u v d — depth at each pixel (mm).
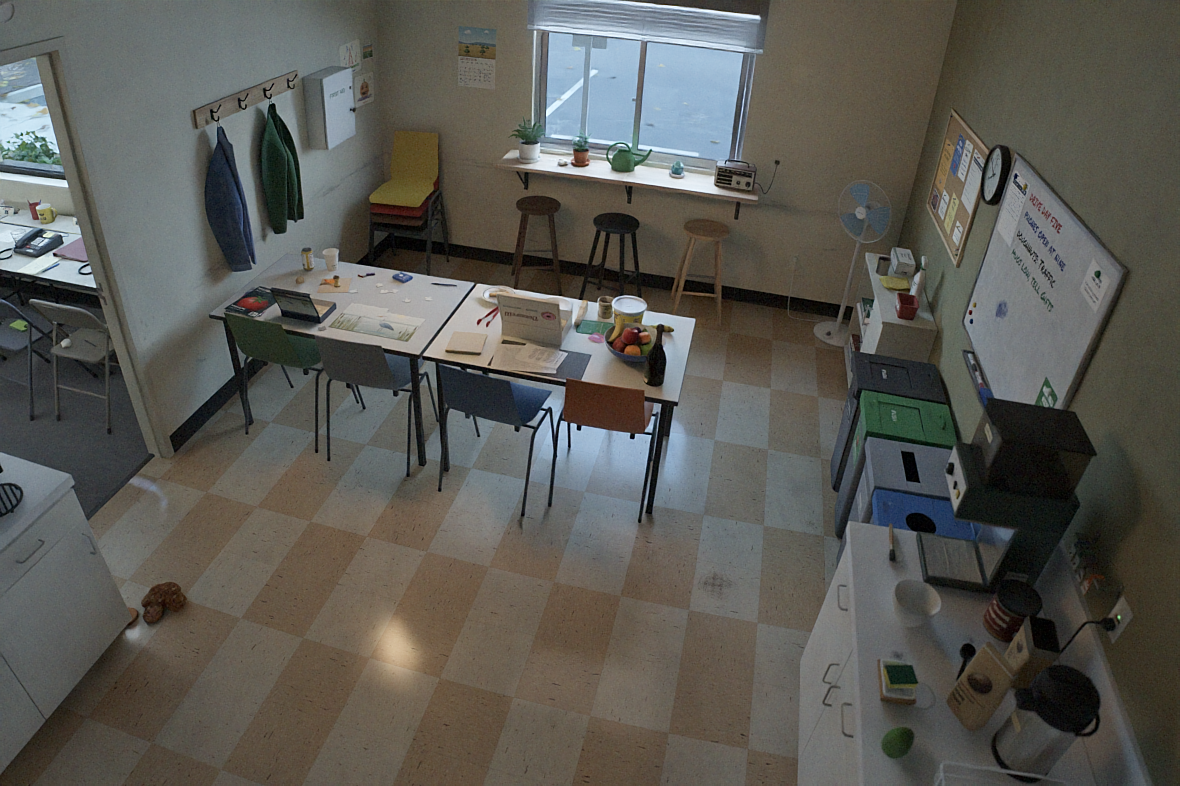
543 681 2837
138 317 3404
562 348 3569
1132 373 1900
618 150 5140
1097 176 2264
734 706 2775
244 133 3971
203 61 3524
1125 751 1556
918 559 2290
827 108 4786
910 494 2875
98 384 4257
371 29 5126
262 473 3731
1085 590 1820
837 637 2324
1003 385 2804
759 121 4937
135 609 2913
